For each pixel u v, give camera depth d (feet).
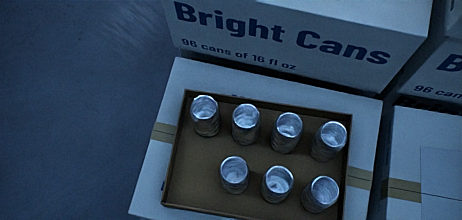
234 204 3.839
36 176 5.464
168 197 3.867
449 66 3.512
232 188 3.536
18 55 5.959
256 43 3.817
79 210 5.331
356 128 4.036
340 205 3.746
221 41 3.949
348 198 3.850
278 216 3.802
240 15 3.458
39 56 5.949
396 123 4.043
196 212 3.837
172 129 4.062
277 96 4.142
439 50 3.324
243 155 3.966
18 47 5.995
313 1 3.209
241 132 3.595
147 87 5.788
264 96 4.144
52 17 6.123
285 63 4.031
